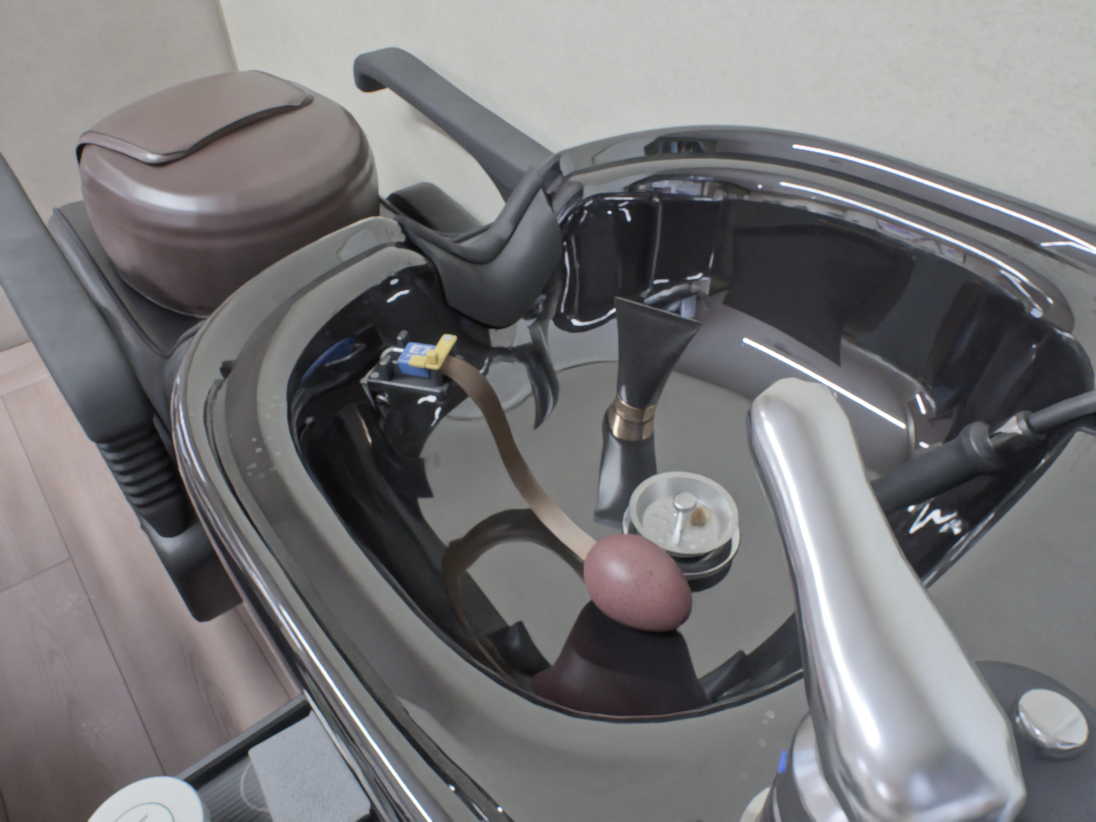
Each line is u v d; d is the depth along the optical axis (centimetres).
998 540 36.5
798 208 66.0
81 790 113.1
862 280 64.2
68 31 171.5
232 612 135.8
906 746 17.7
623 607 50.0
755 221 68.4
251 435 42.2
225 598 93.9
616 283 70.7
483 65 115.3
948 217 59.3
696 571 56.4
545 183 66.0
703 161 68.1
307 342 50.2
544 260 65.8
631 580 49.7
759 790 27.9
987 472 47.2
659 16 85.7
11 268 81.1
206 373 44.4
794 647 49.8
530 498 59.1
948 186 60.4
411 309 58.8
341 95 157.7
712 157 68.6
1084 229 54.3
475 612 52.1
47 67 172.4
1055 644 32.1
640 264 70.8
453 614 50.7
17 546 148.1
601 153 67.5
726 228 69.5
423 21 122.7
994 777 17.6
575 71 100.2
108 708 122.7
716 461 65.2
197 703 123.0
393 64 119.5
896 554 20.8
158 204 95.2
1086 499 38.0
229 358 47.0
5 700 124.1
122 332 104.1
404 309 58.2
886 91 69.5
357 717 28.0
